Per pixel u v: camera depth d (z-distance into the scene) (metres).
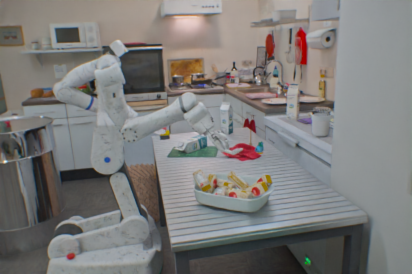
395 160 1.200
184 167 1.897
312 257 1.988
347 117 1.458
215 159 2.008
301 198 1.471
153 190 2.740
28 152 2.343
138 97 3.576
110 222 1.955
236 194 1.427
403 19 1.108
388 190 1.249
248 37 4.283
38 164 2.410
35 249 2.488
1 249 2.434
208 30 4.164
